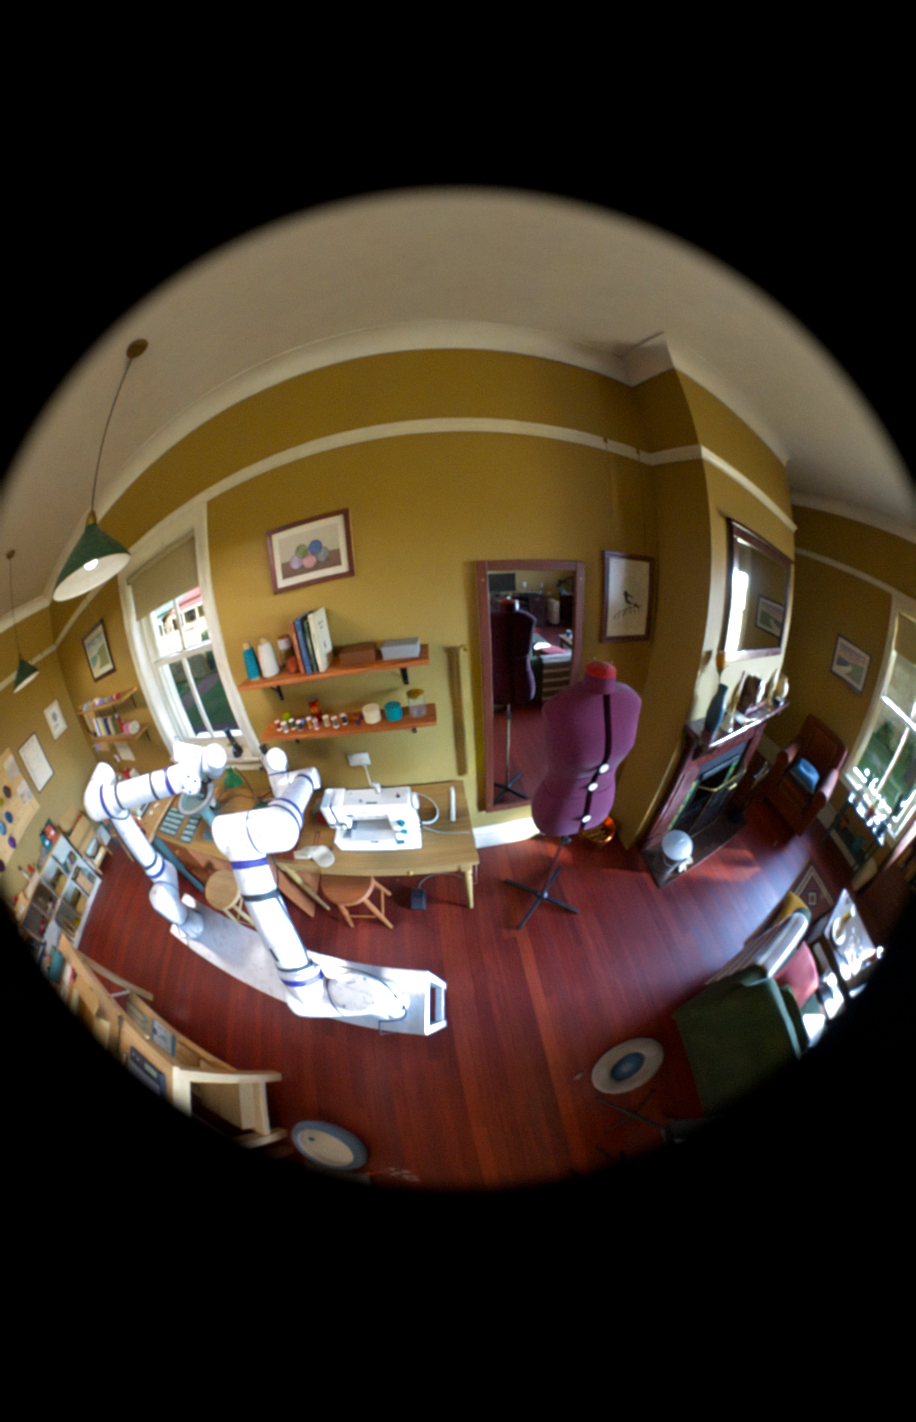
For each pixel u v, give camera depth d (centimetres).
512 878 171.2
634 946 100.4
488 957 118.3
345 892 121.7
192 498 73.8
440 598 122.2
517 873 174.5
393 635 126.9
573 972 97.7
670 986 60.4
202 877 120.3
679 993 51.6
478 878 174.2
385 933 134.9
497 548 115.1
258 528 95.0
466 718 149.3
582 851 181.4
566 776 90.0
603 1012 64.2
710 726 107.5
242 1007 49.0
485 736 151.6
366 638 125.9
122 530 61.3
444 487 101.0
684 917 102.6
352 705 139.1
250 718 135.0
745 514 71.0
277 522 96.0
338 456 87.5
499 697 144.4
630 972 84.0
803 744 125.1
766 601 93.2
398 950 123.8
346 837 119.5
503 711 148.1
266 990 45.3
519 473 100.1
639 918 118.0
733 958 45.4
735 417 40.0
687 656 114.5
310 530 100.1
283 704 134.2
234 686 124.1
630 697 82.5
